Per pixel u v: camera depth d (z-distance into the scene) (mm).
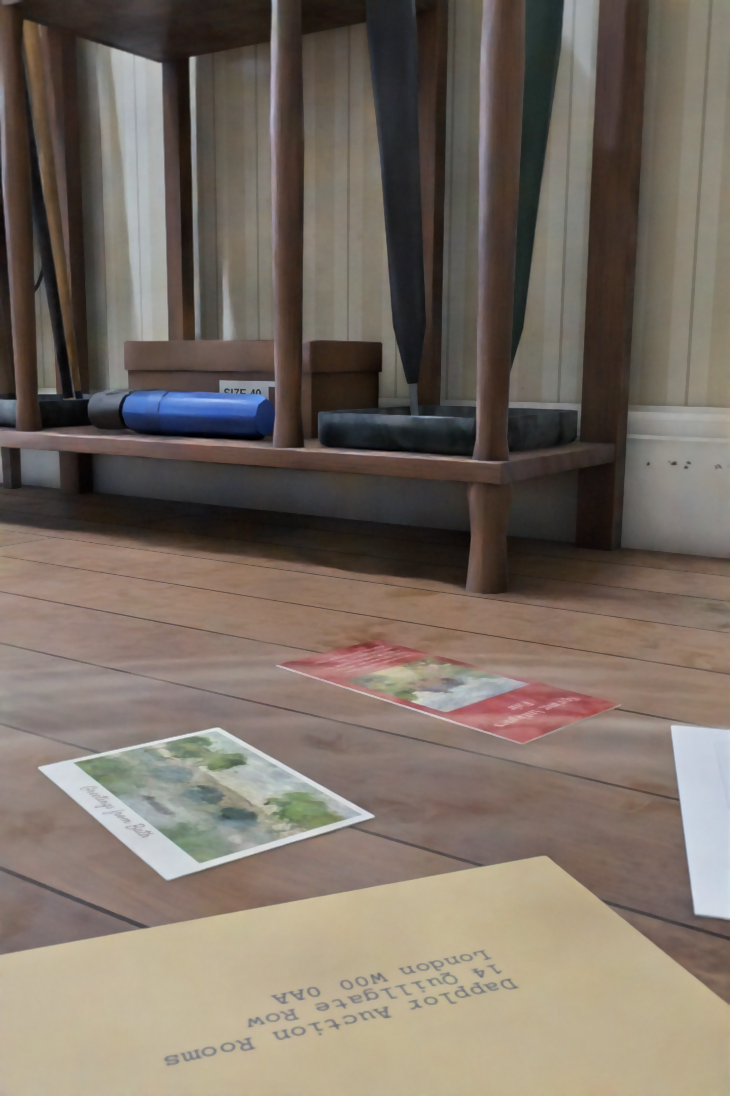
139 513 1459
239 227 1476
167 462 1590
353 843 466
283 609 902
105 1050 321
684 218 1144
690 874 436
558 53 1082
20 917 402
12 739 590
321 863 447
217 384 1280
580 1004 346
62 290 1513
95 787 522
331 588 987
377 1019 337
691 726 619
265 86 1418
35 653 763
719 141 1113
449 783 533
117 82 1561
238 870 440
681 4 1114
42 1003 344
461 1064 316
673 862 450
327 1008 343
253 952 375
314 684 694
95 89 1587
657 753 575
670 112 1136
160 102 1522
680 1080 310
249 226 1466
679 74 1125
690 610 909
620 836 474
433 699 660
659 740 595
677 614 894
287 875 436
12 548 1184
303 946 379
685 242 1147
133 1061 316
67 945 379
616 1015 340
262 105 1425
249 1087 305
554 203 1221
